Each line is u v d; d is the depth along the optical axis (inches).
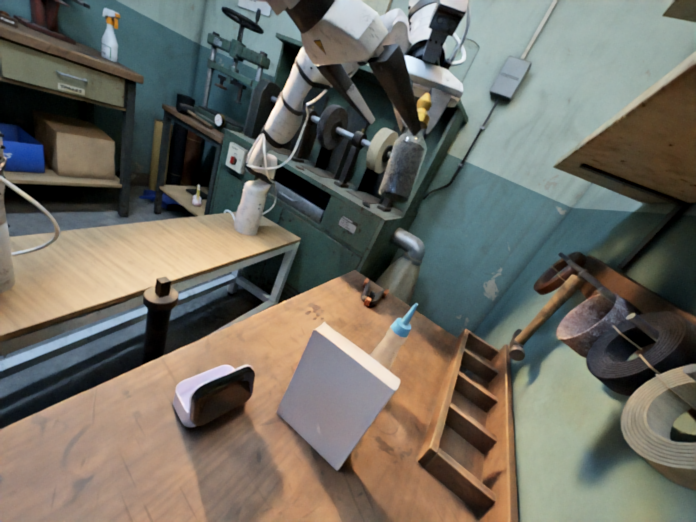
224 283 57.39
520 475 17.36
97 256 28.10
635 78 41.57
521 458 18.31
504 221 53.48
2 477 11.06
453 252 59.20
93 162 63.28
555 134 47.26
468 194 55.56
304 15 10.76
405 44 19.19
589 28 42.83
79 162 61.39
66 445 12.58
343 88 15.35
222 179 61.89
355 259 49.46
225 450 14.87
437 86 18.52
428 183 54.55
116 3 64.88
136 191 85.94
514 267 54.24
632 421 8.84
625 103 42.58
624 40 41.34
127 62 71.82
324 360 14.88
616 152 15.34
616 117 12.29
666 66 39.90
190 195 78.51
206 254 35.94
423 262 62.80
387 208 51.44
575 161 21.01
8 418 30.85
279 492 14.25
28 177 55.27
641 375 9.92
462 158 54.78
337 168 57.93
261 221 52.04
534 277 42.65
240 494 13.55
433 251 61.21
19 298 21.27
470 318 60.27
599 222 31.91
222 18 76.22
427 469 18.52
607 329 13.42
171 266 31.27
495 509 16.30
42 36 49.52
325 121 50.33
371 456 17.82
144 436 13.99
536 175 49.65
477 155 53.44
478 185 54.38
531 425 19.56
